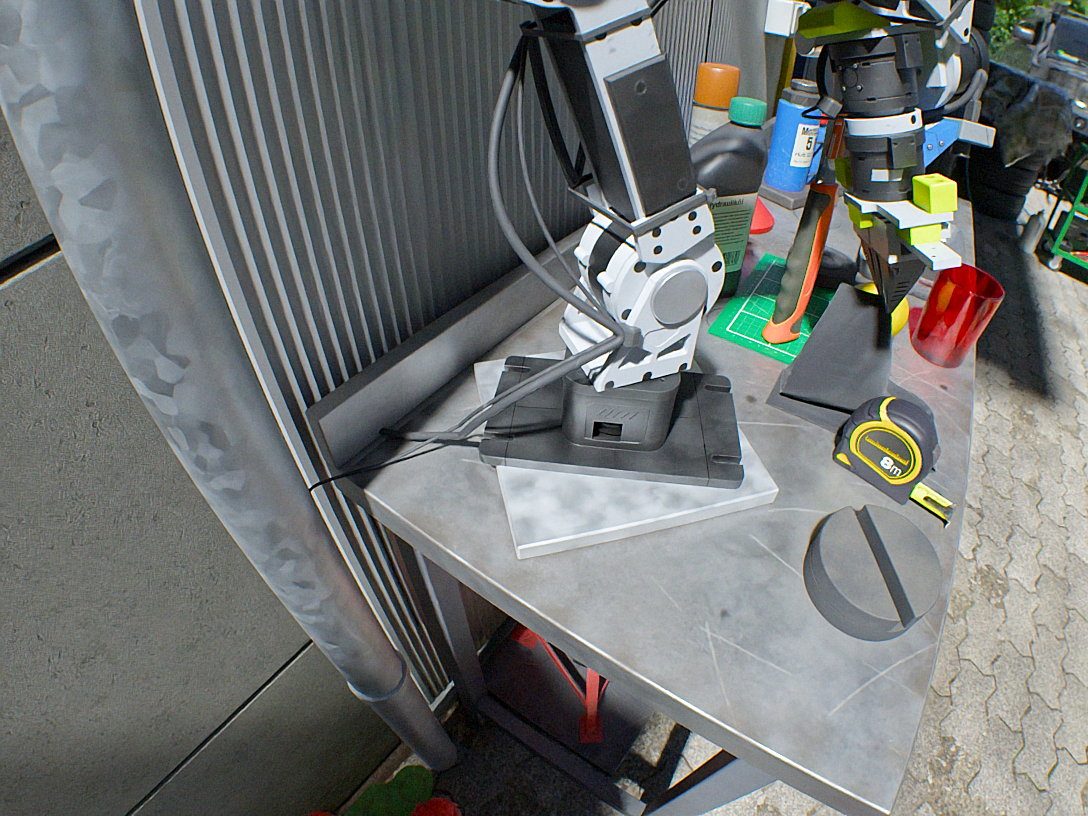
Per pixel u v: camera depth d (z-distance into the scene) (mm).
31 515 292
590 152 323
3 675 294
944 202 300
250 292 357
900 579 333
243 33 264
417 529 411
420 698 723
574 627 354
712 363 556
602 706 924
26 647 308
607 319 343
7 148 204
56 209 182
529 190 310
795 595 366
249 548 367
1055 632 1095
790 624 350
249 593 509
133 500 363
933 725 980
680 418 458
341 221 395
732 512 419
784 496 431
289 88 309
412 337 488
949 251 298
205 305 254
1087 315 2309
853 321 437
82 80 156
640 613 361
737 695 316
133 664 407
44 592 314
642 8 222
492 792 946
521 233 595
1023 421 1691
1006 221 3188
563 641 365
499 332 571
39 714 328
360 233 416
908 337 601
